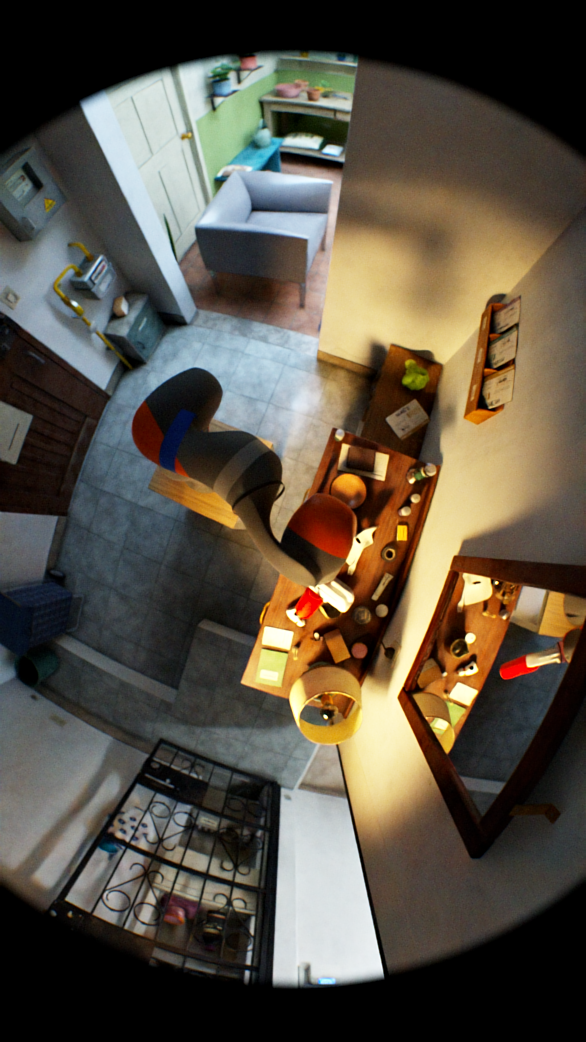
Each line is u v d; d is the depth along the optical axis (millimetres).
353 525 619
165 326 2168
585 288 506
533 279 778
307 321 2185
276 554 609
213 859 1103
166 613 2117
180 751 1859
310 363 2173
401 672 1012
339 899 1031
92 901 613
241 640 1966
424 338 1531
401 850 513
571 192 430
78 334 1557
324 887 1113
